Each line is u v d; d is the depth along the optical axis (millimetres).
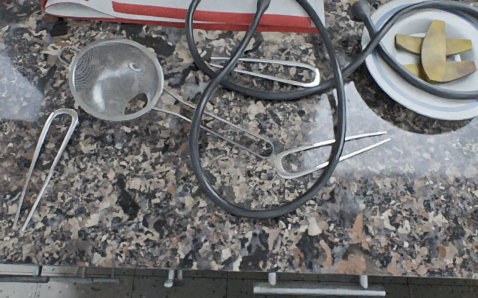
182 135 288
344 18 341
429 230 266
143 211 264
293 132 293
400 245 261
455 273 255
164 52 318
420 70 310
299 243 259
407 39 321
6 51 313
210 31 329
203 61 308
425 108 288
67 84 302
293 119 297
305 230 263
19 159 276
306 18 331
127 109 295
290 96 298
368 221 267
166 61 315
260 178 277
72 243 253
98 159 278
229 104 301
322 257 256
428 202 274
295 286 336
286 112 300
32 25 325
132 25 329
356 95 309
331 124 297
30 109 292
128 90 301
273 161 282
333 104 304
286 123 296
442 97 294
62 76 305
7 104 293
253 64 317
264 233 261
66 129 287
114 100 295
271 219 265
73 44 318
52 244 253
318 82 310
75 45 318
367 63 302
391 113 303
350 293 336
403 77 297
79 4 310
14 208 261
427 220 269
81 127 288
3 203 262
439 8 330
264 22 325
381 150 289
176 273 1072
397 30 322
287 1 336
